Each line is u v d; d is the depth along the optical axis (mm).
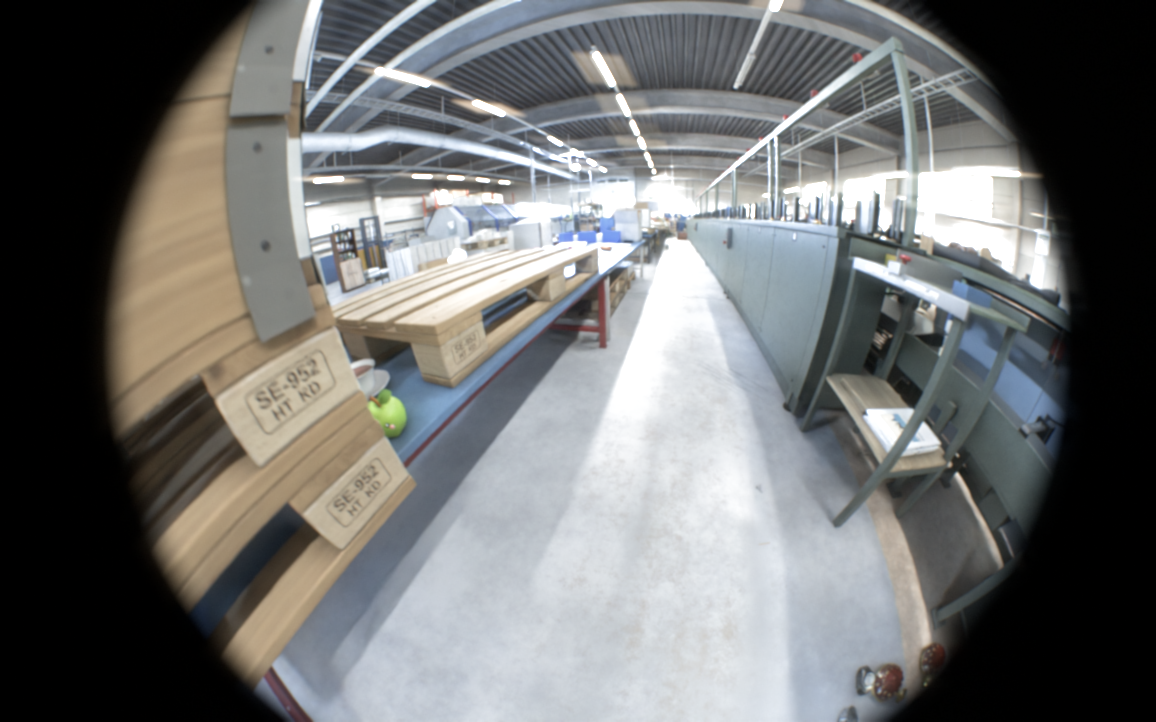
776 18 1395
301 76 83
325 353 191
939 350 591
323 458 182
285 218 127
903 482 522
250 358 115
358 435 227
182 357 53
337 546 173
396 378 569
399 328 507
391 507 260
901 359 689
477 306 583
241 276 99
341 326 602
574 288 1179
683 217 16958
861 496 488
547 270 906
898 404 583
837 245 719
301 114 111
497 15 2185
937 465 345
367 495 228
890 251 594
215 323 82
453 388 531
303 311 161
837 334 792
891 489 571
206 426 146
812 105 1082
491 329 758
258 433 118
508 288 695
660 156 13886
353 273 5454
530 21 2195
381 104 3374
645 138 10083
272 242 121
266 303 125
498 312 965
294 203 141
